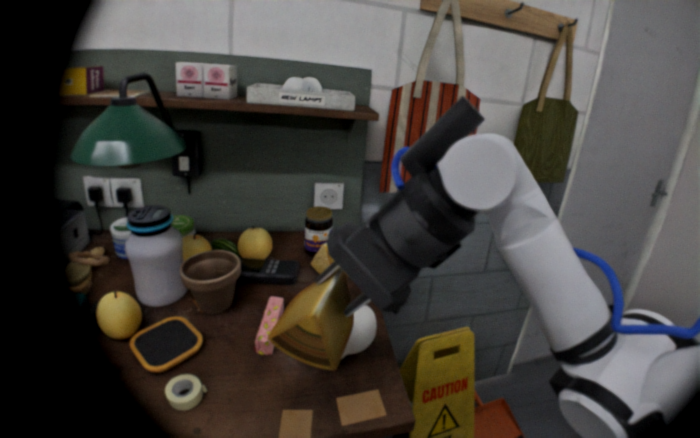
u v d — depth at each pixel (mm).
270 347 523
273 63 789
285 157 873
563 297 283
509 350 1492
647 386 232
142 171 769
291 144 867
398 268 343
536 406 1378
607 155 1326
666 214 1532
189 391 411
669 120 1387
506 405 1340
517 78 1033
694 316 1333
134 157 438
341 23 828
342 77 850
